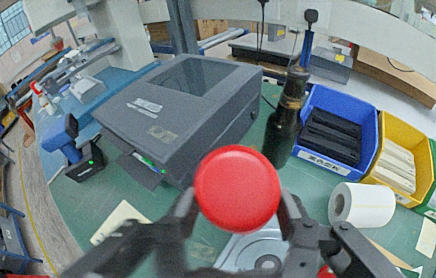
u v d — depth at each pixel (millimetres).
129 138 218
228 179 103
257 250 212
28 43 1770
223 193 100
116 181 350
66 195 322
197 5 455
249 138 406
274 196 96
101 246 53
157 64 641
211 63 378
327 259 62
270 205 93
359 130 353
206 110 238
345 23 279
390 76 523
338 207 252
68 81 781
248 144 395
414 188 225
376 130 285
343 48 849
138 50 569
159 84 387
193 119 228
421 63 201
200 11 472
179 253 53
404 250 163
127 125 233
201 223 284
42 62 2386
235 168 106
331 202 269
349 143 326
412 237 174
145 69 616
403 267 133
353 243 51
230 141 340
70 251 743
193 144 226
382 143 263
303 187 312
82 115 469
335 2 250
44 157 416
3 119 1853
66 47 2759
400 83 505
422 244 147
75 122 307
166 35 1054
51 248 716
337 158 330
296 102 204
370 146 289
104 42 475
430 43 146
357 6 224
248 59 932
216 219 93
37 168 1277
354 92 523
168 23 612
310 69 596
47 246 717
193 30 524
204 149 259
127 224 70
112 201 316
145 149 203
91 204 310
